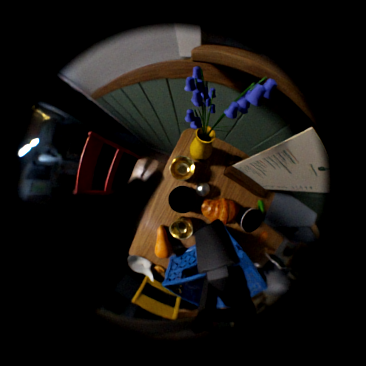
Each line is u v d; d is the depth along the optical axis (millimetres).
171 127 364
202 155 180
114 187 1272
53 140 2019
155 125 401
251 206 194
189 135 247
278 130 81
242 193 205
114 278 1478
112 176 468
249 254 178
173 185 257
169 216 258
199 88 53
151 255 274
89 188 337
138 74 105
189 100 168
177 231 222
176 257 227
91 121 931
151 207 274
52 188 1327
